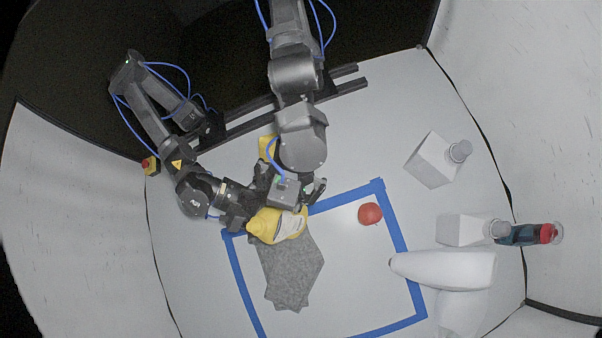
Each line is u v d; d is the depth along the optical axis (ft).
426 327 1.394
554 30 0.486
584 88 0.411
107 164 1.708
